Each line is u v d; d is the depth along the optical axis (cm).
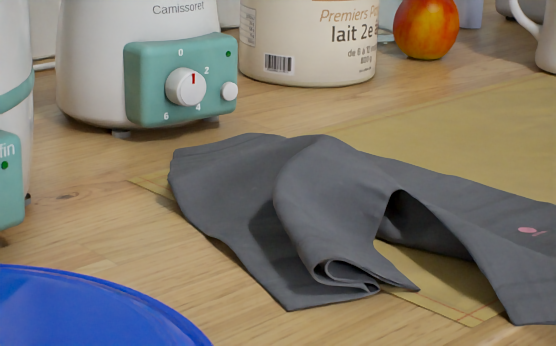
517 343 49.6
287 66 90.3
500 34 117.6
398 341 47.4
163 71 72.5
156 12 73.0
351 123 80.6
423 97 89.2
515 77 97.7
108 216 60.9
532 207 63.5
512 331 49.0
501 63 103.2
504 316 50.0
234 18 114.6
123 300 44.9
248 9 91.5
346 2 88.9
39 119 79.5
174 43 73.1
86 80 74.7
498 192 65.9
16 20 54.8
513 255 51.9
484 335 48.1
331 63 90.2
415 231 57.0
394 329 48.5
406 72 97.8
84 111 75.5
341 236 56.7
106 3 72.8
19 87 55.9
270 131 78.1
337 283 50.9
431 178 67.9
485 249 51.7
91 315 43.4
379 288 51.9
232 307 50.2
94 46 73.7
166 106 73.5
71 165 69.4
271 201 61.7
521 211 62.8
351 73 91.5
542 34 99.8
